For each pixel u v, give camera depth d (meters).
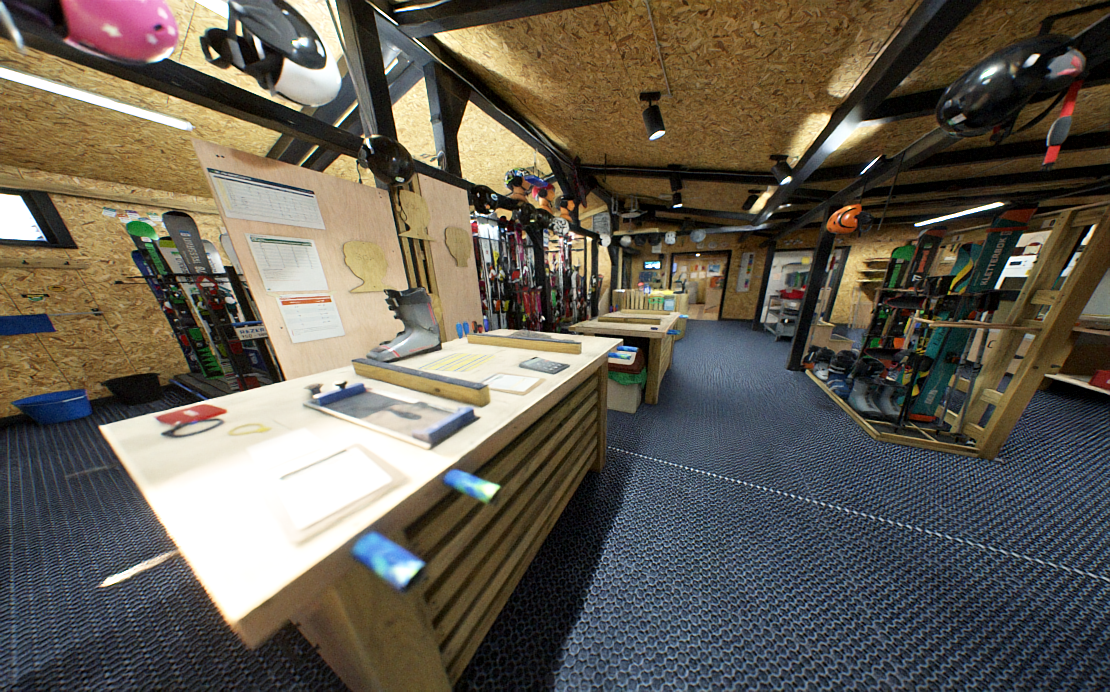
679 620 0.815
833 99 1.520
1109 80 1.233
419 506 0.416
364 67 1.322
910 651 0.746
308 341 1.256
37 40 0.720
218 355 2.089
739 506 1.225
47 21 0.405
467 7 1.252
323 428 0.579
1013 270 2.755
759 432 1.811
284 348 1.186
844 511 1.193
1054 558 0.985
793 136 1.946
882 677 0.697
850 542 1.055
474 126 2.422
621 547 1.042
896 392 1.896
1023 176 2.539
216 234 2.765
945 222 4.662
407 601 0.454
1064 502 1.224
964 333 1.629
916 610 0.834
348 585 0.366
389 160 1.265
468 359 1.071
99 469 0.490
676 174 2.837
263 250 1.093
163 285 2.211
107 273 2.288
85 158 1.985
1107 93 1.456
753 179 2.674
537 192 2.837
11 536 1.117
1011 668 0.708
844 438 1.730
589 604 0.862
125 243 2.342
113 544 1.077
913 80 1.363
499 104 2.134
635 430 1.853
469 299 2.086
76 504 1.278
